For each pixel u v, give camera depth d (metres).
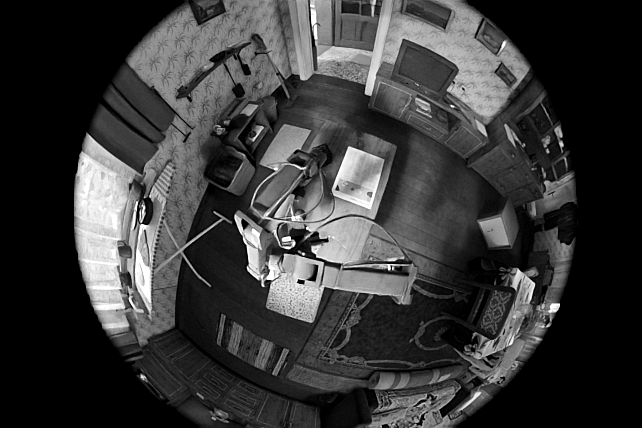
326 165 0.808
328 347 1.180
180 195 1.089
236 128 1.097
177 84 0.521
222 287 1.312
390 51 0.987
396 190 1.484
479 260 1.048
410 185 1.493
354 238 0.733
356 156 0.816
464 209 1.430
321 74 1.883
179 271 1.242
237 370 1.063
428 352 1.086
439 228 1.398
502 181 1.184
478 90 0.759
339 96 1.754
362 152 0.821
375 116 1.676
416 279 1.301
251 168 1.448
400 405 0.594
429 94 0.977
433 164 1.543
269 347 1.175
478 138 1.024
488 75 0.487
